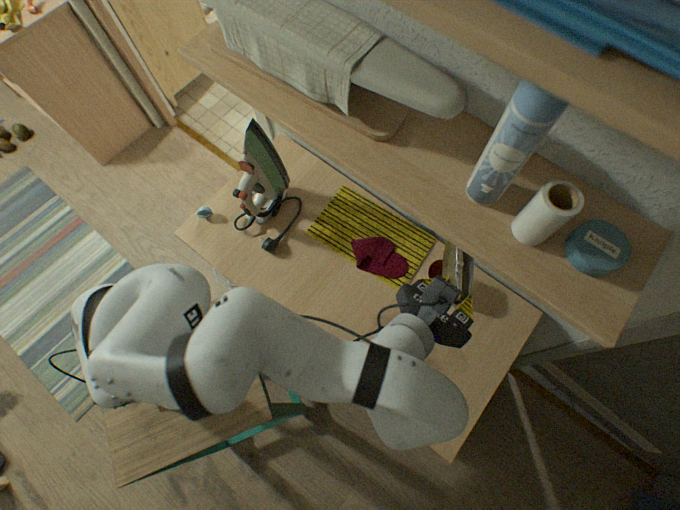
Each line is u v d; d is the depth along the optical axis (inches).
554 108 15.73
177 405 16.00
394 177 24.23
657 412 51.49
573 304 21.35
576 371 59.25
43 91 66.83
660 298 27.84
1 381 68.25
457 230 22.93
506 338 37.83
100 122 78.52
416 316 22.54
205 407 15.52
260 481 63.11
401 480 63.44
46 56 64.10
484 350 37.37
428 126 25.74
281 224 42.07
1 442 64.69
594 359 53.08
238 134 88.73
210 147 87.12
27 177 83.52
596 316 21.11
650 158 20.55
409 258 40.63
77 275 75.49
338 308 38.71
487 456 64.92
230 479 63.15
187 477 63.17
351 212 42.53
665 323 28.85
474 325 38.26
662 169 20.58
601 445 65.78
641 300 29.28
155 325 17.51
